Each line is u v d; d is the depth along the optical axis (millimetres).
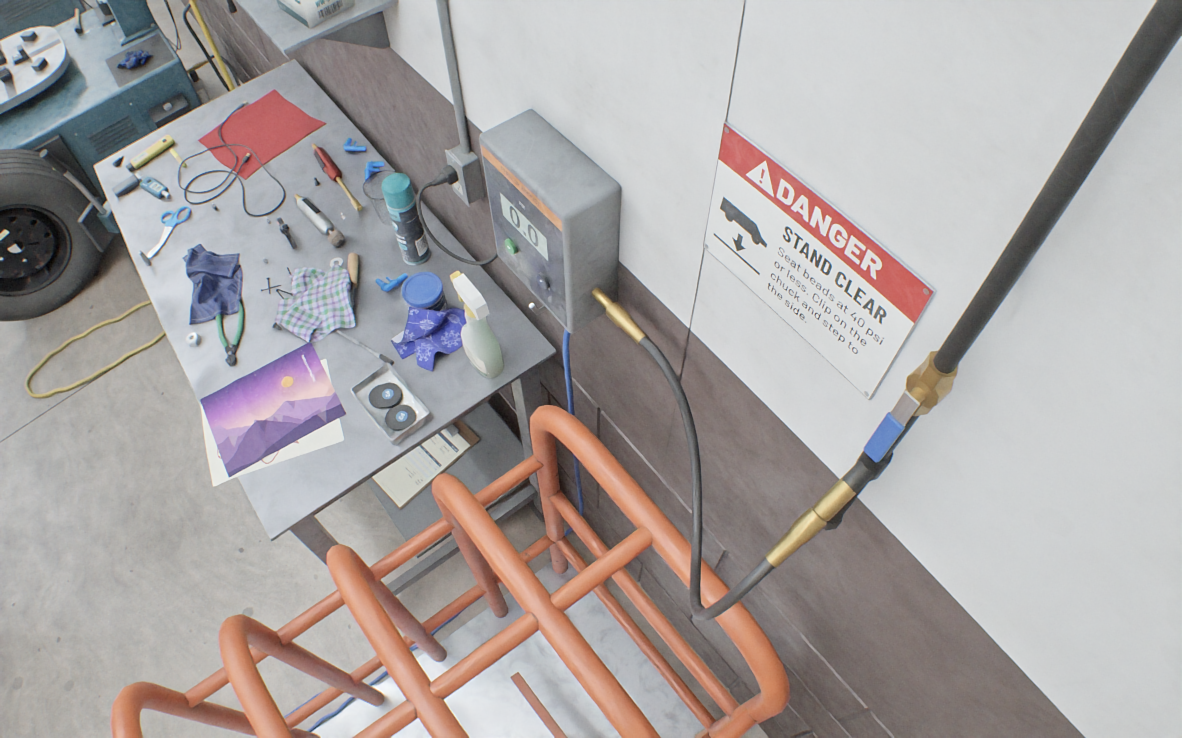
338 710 2018
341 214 1785
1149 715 656
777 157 720
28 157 2427
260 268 1725
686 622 2009
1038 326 558
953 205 570
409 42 1356
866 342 758
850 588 1092
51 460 2453
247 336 1622
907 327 692
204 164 1930
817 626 1276
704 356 1087
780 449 1047
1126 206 439
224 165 1922
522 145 1054
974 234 567
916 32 506
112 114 2673
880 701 1218
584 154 1043
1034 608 740
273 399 1535
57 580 2218
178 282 1711
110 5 2677
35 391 2609
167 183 1898
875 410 811
